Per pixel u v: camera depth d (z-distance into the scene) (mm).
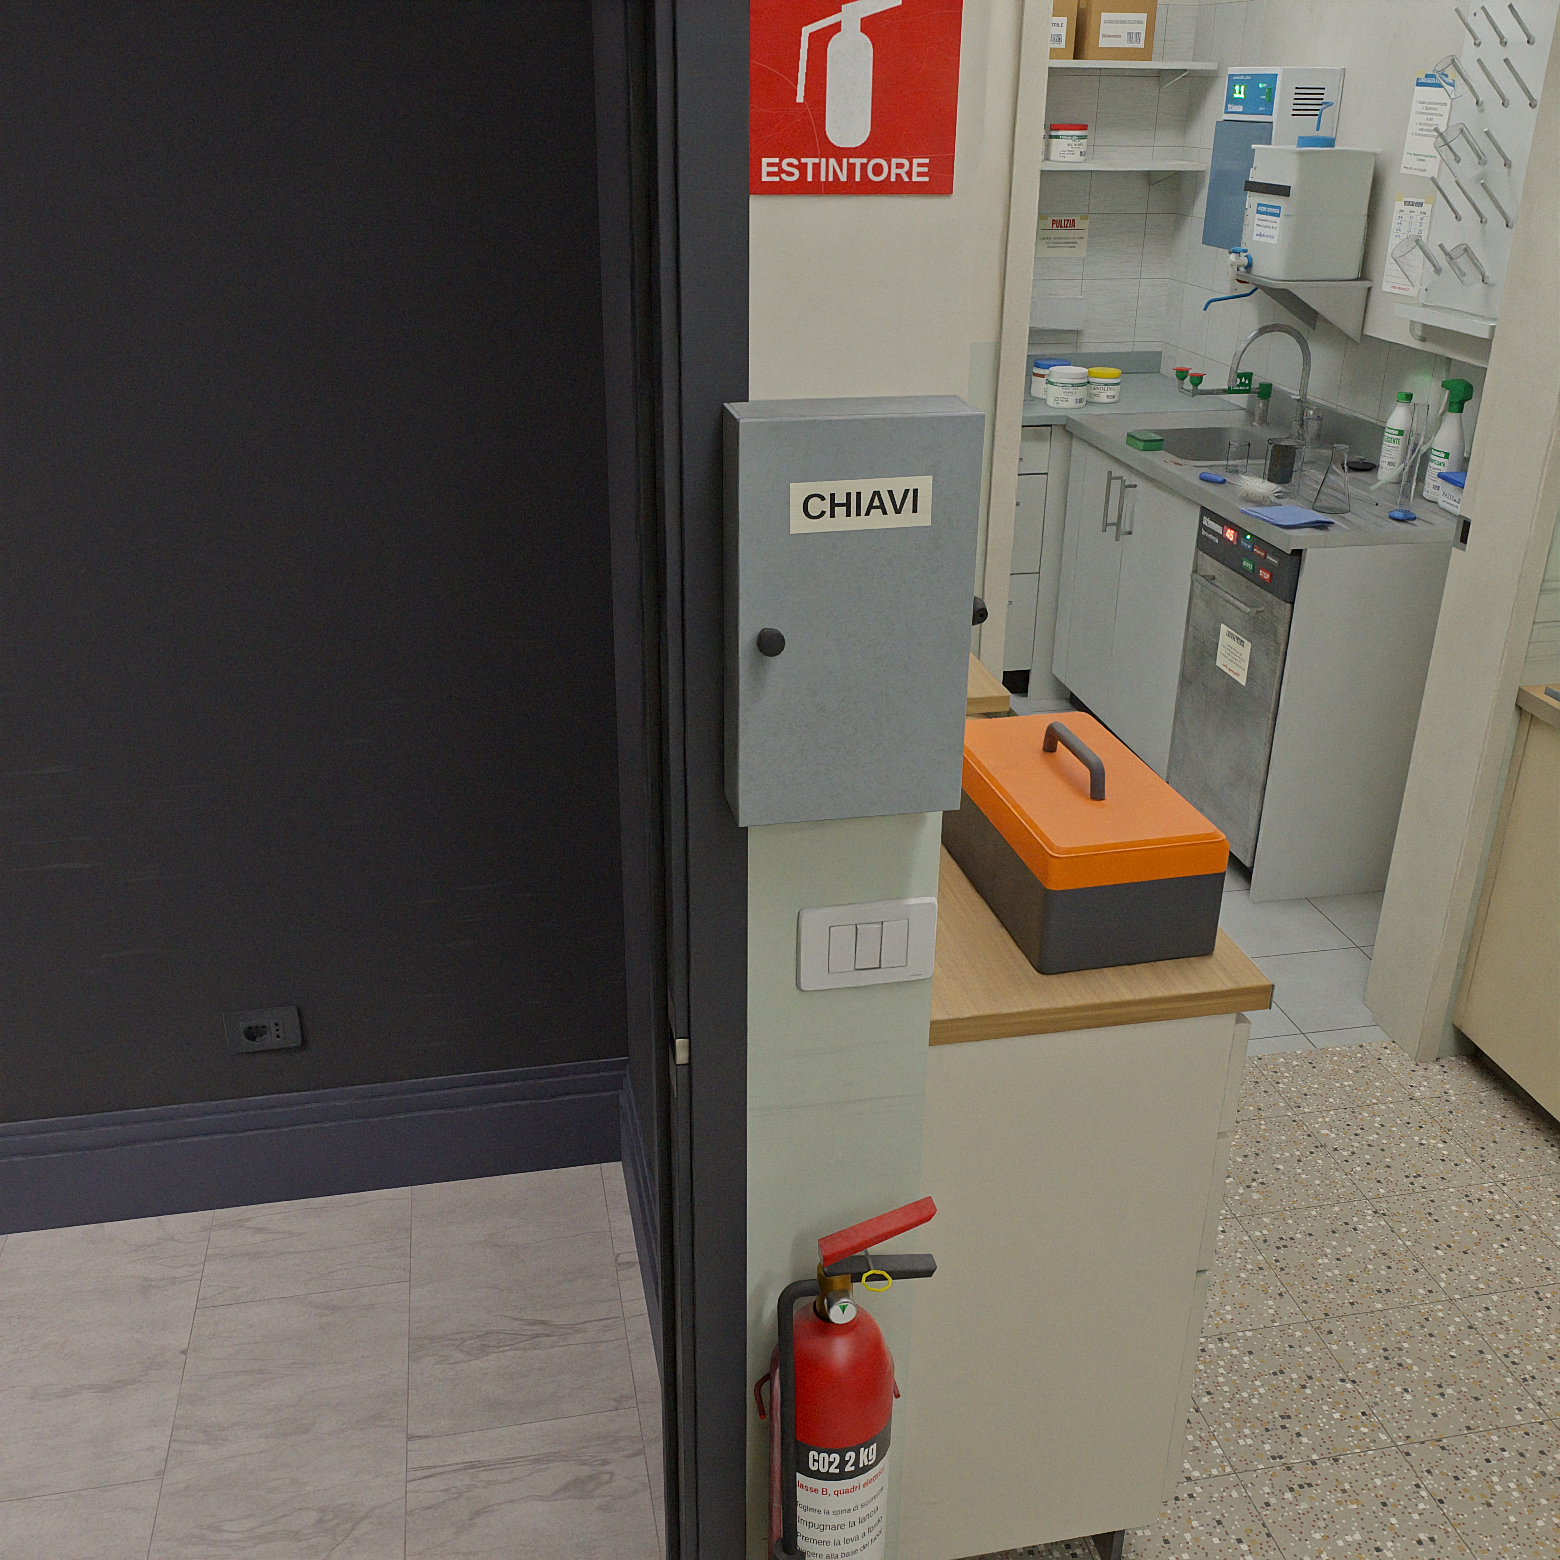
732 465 1055
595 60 2040
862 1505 1395
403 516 2259
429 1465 2171
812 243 1053
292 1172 2653
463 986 2598
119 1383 2300
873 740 1139
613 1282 2505
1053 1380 1844
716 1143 1334
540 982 2625
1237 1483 2159
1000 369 2340
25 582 2190
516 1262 2545
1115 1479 1939
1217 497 3624
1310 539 3327
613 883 2576
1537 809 2782
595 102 2080
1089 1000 1623
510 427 2238
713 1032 1287
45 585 2197
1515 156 3193
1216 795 3804
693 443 1082
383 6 1990
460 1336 2394
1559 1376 2346
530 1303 2460
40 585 2196
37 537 2169
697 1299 1402
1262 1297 2492
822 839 1244
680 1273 1399
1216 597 3729
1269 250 3734
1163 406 4633
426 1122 2667
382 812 2441
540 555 2324
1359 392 4044
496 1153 2722
